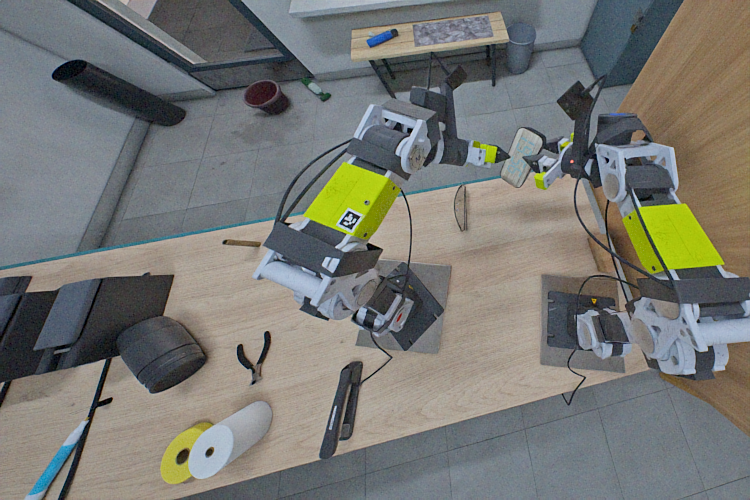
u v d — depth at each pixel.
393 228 0.630
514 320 0.553
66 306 0.444
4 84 1.269
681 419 1.199
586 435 1.170
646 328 0.249
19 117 1.294
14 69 1.306
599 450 1.150
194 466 0.396
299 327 0.542
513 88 2.001
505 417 1.192
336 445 0.429
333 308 0.241
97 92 1.464
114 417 0.479
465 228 0.633
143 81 1.709
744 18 0.196
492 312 0.559
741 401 0.306
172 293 0.564
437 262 0.599
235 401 0.491
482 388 0.505
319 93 1.900
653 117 0.340
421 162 0.298
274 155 1.731
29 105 1.331
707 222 0.289
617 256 0.242
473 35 1.588
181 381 0.484
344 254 0.211
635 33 1.530
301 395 0.496
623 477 1.116
